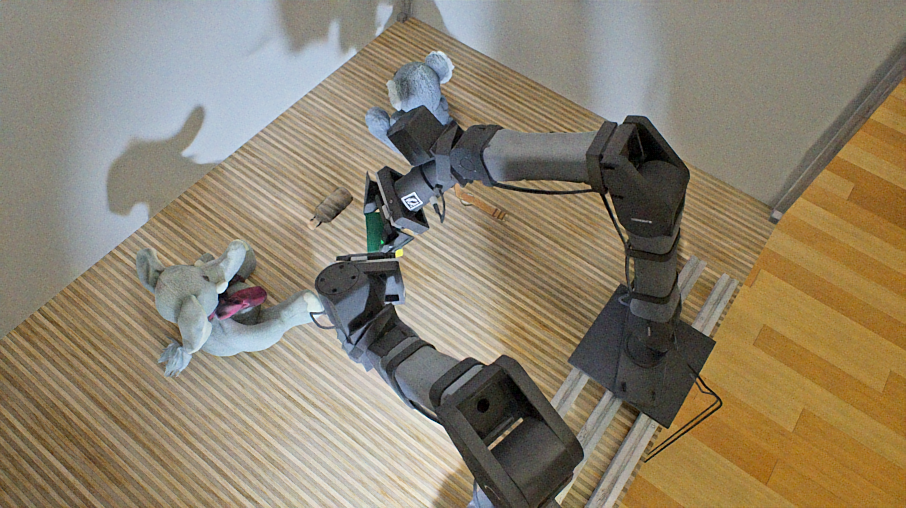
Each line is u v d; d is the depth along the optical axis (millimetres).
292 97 1336
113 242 1137
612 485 937
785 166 1172
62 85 891
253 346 987
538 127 1343
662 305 872
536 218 1218
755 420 1812
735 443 1775
